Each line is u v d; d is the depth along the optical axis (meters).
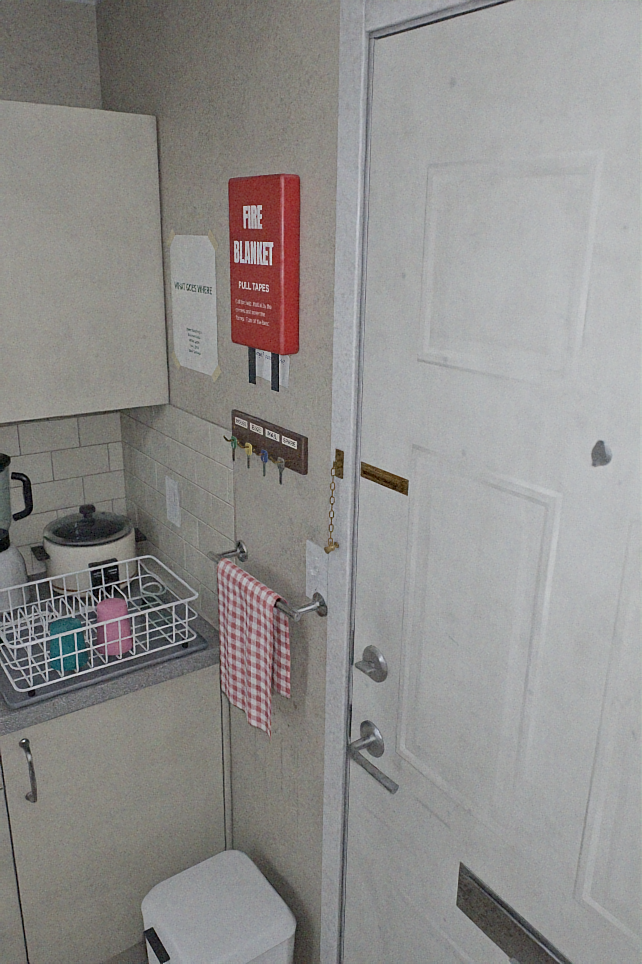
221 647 1.603
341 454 1.246
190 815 1.831
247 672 1.497
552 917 1.046
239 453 1.563
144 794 1.734
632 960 0.945
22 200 1.501
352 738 1.391
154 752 1.720
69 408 1.664
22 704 1.469
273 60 1.242
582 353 0.858
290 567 1.471
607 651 0.898
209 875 1.710
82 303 1.621
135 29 1.627
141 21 1.598
